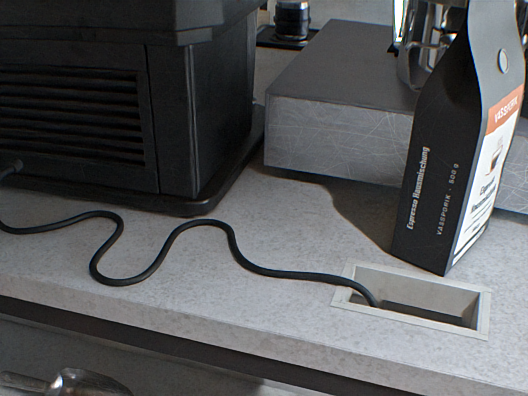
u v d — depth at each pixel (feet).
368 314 1.662
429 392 1.567
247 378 2.820
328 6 12.174
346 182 2.188
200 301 1.712
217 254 1.871
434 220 1.675
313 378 1.696
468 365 1.522
